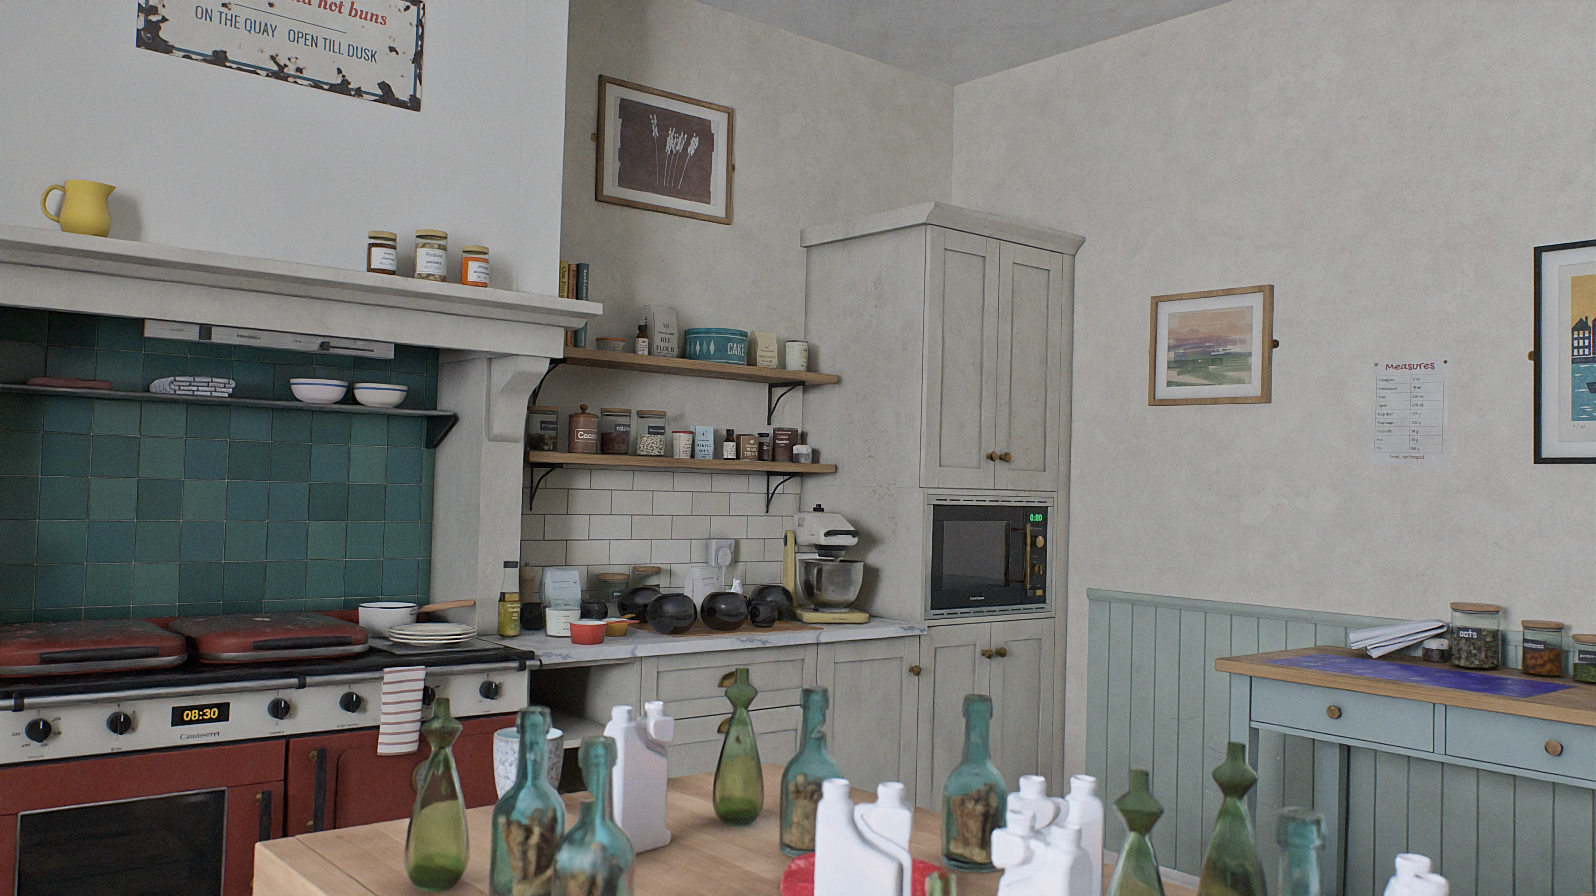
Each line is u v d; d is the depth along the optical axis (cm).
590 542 382.1
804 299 438.7
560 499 375.6
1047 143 451.8
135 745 245.1
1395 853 345.7
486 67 312.5
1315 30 375.0
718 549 408.1
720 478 413.6
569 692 347.6
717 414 414.2
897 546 398.2
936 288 394.7
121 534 299.8
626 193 391.1
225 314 271.0
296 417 326.2
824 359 429.4
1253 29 390.8
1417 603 344.8
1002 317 414.7
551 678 355.6
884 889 106.1
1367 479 357.0
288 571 324.6
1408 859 91.4
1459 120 341.9
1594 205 315.7
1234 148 394.0
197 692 244.7
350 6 290.3
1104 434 427.2
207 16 270.4
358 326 289.5
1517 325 328.3
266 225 278.3
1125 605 416.8
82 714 239.3
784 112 433.6
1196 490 399.0
